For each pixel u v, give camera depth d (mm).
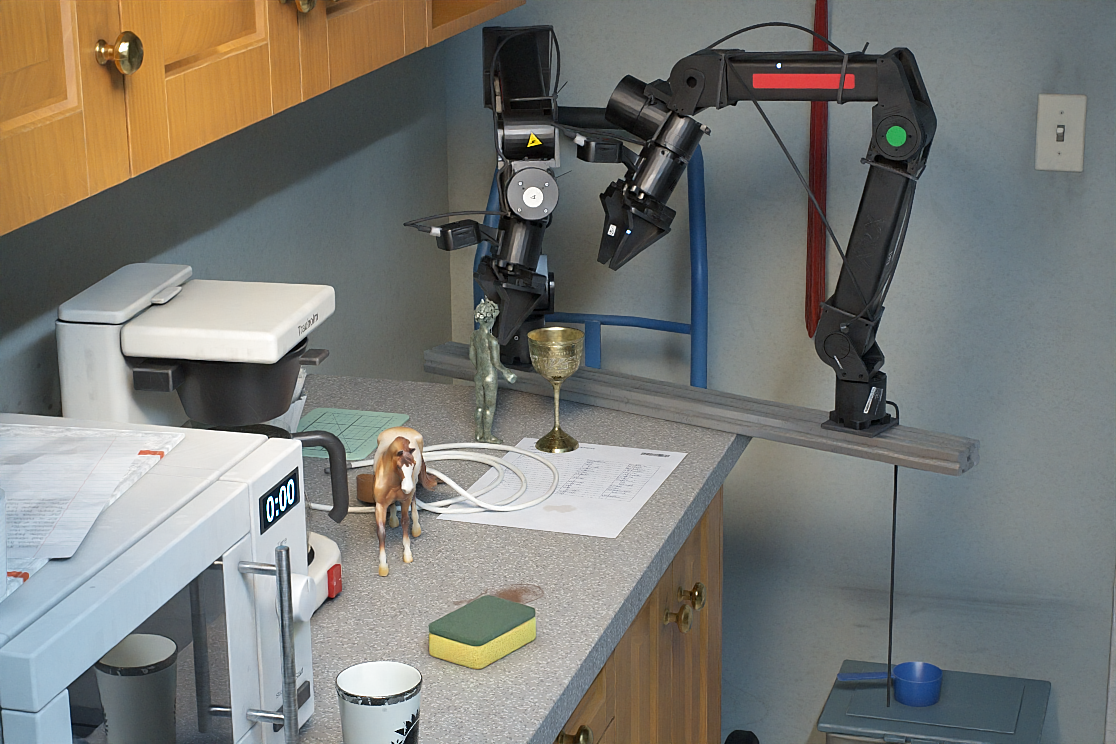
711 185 3446
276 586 1896
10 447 1896
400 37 2400
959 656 3548
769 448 3540
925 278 3391
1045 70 3254
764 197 3427
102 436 1923
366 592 2308
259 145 2853
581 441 2764
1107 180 3273
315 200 3045
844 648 3600
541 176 2626
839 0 3310
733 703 3684
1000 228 3337
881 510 3516
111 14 1772
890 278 2603
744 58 2624
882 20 3300
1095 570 3445
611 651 2246
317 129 3034
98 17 1752
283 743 1935
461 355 3030
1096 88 3240
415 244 3442
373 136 3238
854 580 3562
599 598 2285
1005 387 3404
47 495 1781
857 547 3545
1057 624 3487
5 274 2271
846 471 3515
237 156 2791
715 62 2622
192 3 1912
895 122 2548
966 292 3379
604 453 2717
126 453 1878
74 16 1717
